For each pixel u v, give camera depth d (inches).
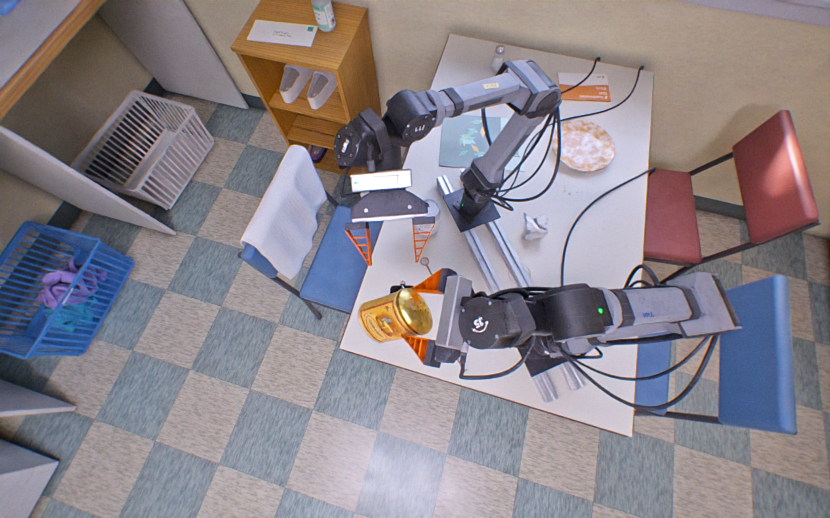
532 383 34.17
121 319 66.48
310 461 57.61
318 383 61.91
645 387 43.69
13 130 60.90
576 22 46.41
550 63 49.09
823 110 47.83
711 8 40.84
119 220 74.04
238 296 67.77
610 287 37.49
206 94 83.46
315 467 57.29
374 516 54.80
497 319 14.83
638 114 45.69
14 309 63.00
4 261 60.49
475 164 33.58
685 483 55.79
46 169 52.65
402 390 61.30
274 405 60.72
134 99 80.00
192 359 63.67
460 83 48.01
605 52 48.95
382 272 38.45
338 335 64.84
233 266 69.99
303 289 48.83
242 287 68.40
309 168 42.22
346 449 58.16
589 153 43.29
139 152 80.23
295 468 57.28
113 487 56.68
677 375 61.55
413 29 53.99
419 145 44.42
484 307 15.36
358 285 48.92
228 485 56.56
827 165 55.37
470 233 38.89
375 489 56.08
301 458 57.78
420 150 44.14
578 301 14.88
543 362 33.49
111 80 74.22
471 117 45.65
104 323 66.25
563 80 47.61
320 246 51.15
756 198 43.17
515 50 50.08
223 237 72.29
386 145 20.86
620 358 34.89
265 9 51.87
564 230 39.94
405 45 56.99
